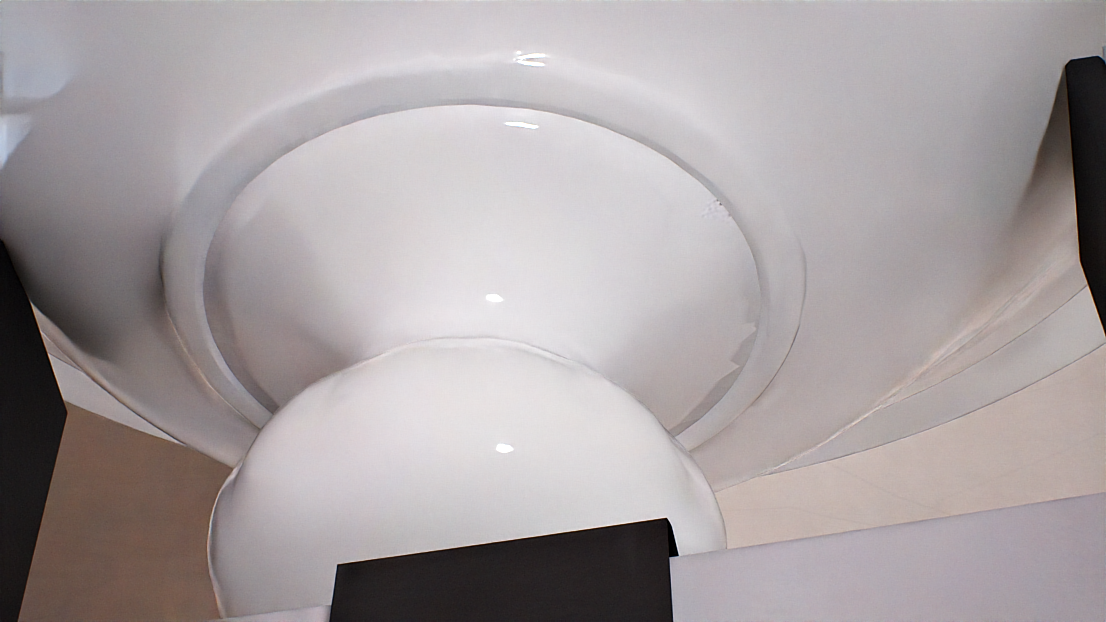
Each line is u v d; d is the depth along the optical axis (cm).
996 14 11.8
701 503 10.7
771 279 11.9
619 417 10.5
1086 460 34.3
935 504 33.9
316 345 11.8
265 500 10.4
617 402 10.6
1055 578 7.1
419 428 10.2
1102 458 34.4
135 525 33.6
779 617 7.2
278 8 11.1
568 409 10.4
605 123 11.2
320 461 10.3
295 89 11.3
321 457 10.3
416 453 10.2
